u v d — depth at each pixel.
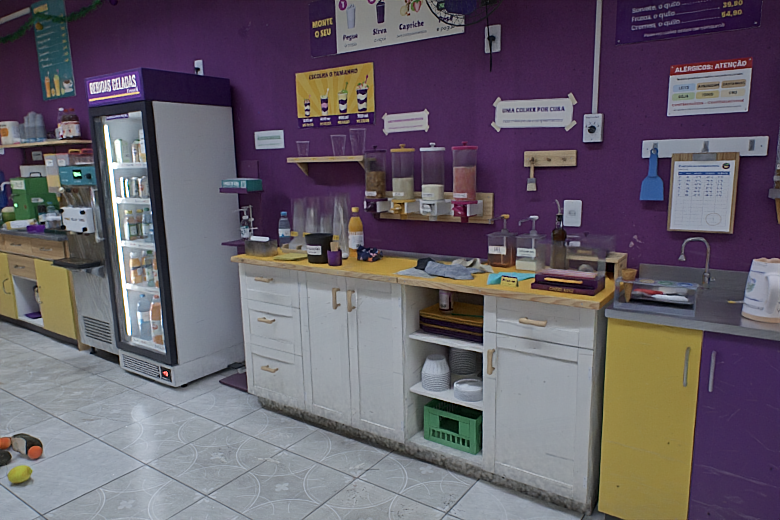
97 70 4.551
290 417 3.096
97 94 3.398
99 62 4.515
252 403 3.286
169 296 3.368
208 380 3.650
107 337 3.951
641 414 1.920
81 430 3.002
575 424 2.088
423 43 2.793
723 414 1.771
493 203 2.707
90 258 3.904
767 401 1.695
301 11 3.213
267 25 3.384
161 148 3.240
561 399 2.110
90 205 3.786
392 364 2.563
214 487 2.442
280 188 3.549
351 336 2.675
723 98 2.099
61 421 3.109
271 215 3.637
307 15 3.192
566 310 2.036
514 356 2.195
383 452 2.702
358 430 2.844
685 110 2.177
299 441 2.827
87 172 3.732
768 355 1.674
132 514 2.267
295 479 2.490
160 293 3.358
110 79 3.289
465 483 2.428
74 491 2.438
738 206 2.129
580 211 2.471
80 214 3.712
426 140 2.874
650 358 1.873
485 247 2.778
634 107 2.283
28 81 5.269
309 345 2.855
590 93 2.373
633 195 2.340
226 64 3.651
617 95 2.312
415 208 2.885
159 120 3.215
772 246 2.087
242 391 3.462
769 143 2.041
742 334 1.694
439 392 2.513
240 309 3.827
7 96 5.576
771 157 2.045
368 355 2.639
